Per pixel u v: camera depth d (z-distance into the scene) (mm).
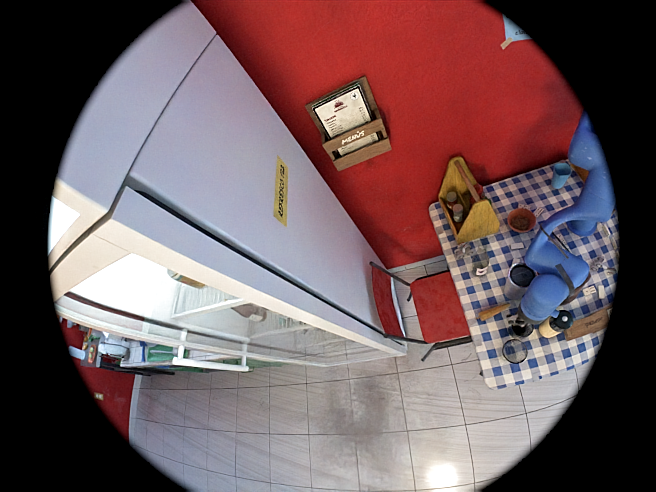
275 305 479
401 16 545
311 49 605
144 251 280
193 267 323
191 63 398
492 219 889
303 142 854
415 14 541
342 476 1395
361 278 1025
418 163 977
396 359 1599
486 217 873
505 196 1023
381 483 1292
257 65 625
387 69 663
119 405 2246
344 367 1719
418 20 553
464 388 1358
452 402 1351
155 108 306
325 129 767
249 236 429
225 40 560
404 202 1179
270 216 511
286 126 796
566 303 702
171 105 336
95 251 270
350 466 1407
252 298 437
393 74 676
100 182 220
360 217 1251
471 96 740
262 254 448
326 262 721
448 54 629
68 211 209
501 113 793
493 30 560
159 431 2140
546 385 1171
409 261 1737
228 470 1694
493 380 764
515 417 1173
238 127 492
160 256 292
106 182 226
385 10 533
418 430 1359
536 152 949
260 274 426
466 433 1245
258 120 583
